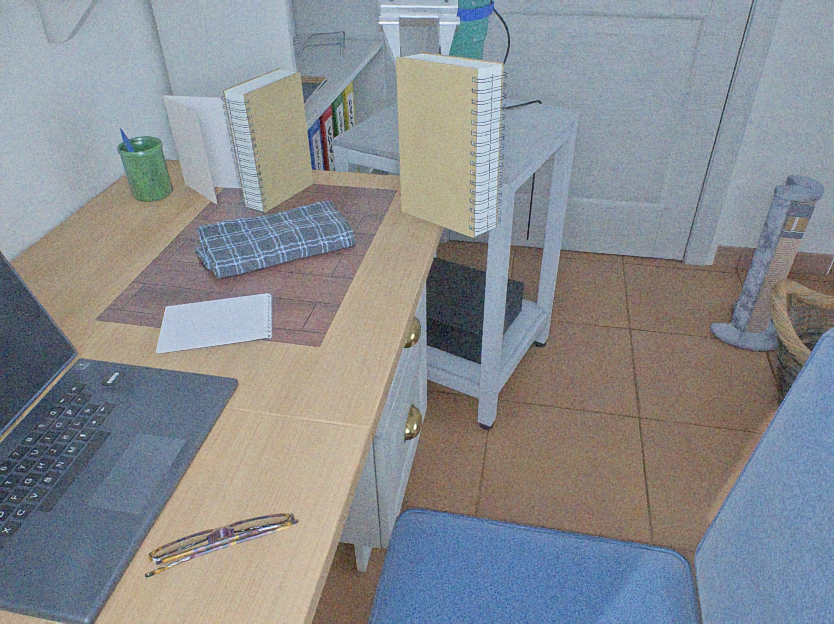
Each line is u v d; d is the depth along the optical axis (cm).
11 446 72.6
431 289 184.5
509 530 96.7
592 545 94.5
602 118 215.5
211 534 61.8
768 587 67.0
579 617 85.1
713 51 196.9
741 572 73.4
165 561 61.9
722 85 202.0
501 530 96.6
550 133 148.2
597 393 185.3
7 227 107.5
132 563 62.4
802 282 228.2
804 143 207.0
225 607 58.7
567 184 170.0
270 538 64.3
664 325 209.9
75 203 122.7
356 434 75.2
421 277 101.4
